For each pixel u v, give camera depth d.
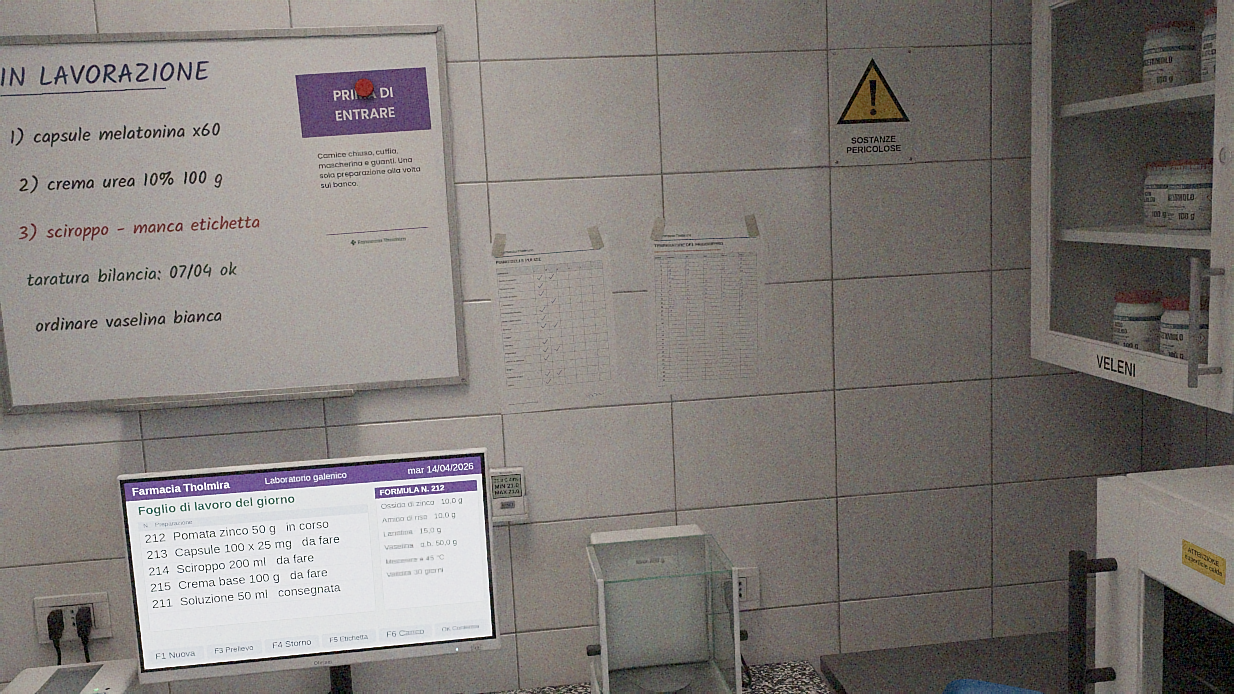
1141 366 1.577
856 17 1.885
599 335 1.896
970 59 1.921
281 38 1.757
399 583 1.672
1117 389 2.040
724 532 1.974
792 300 1.935
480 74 1.815
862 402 1.977
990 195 1.958
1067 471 2.048
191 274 1.786
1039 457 2.037
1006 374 2.007
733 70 1.869
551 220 1.861
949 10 1.905
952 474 2.018
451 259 1.834
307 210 1.797
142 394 1.800
